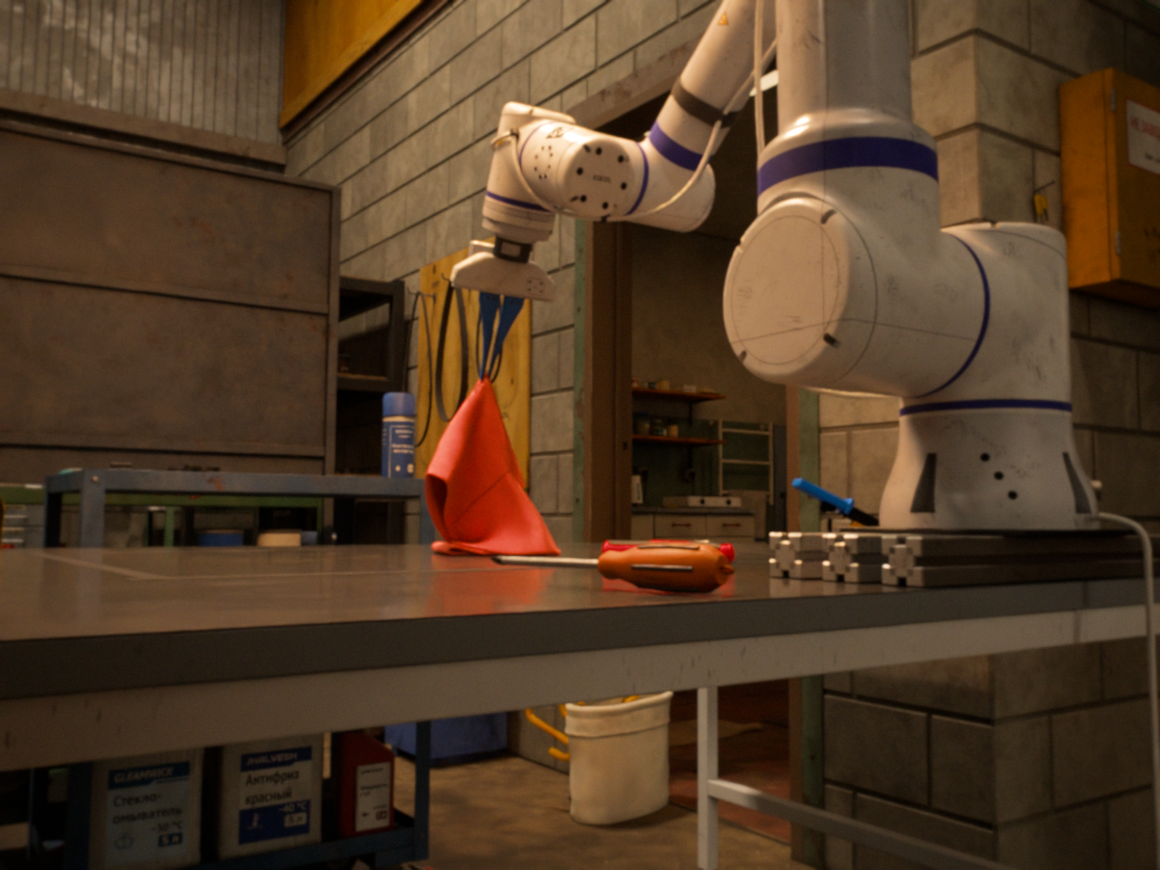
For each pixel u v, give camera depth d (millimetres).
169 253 2363
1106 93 2226
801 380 869
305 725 529
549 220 1426
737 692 4787
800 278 865
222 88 5640
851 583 880
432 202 4214
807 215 862
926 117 2240
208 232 2416
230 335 2429
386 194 4610
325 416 2537
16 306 2181
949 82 2197
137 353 2310
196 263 2396
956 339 899
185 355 2369
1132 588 988
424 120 4316
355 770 1997
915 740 2180
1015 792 2064
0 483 4598
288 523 5421
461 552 1443
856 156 862
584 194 1276
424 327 4178
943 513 947
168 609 594
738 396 7646
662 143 1329
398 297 4268
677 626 661
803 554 942
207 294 2391
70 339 2235
